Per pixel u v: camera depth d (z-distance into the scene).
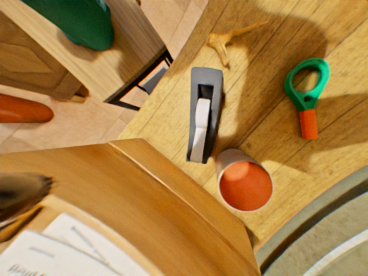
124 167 0.124
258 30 0.171
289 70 0.174
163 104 0.192
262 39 0.172
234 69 0.178
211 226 0.141
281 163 0.191
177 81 0.186
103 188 0.095
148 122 0.197
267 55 0.174
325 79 0.164
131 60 0.351
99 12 0.321
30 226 0.147
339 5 0.166
